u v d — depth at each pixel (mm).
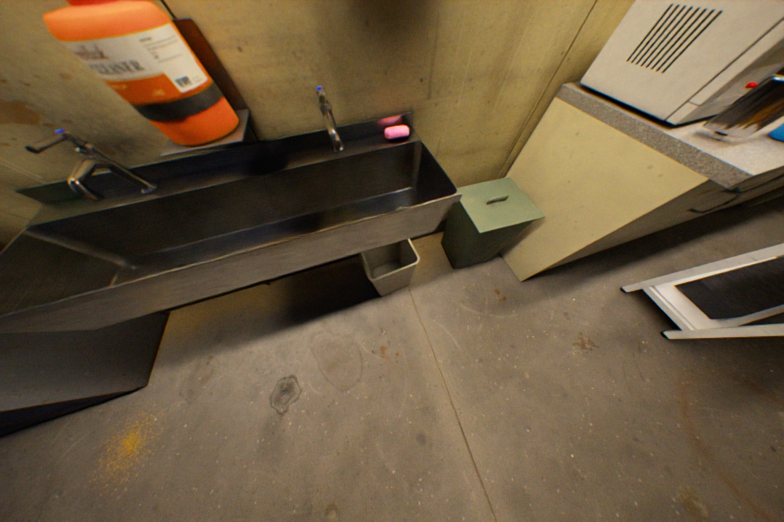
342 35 440
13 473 856
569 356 1012
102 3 268
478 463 819
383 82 541
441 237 1449
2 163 444
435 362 1023
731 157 460
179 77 326
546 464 810
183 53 325
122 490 816
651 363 983
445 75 574
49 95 384
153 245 628
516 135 867
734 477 771
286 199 644
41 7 310
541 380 963
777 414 864
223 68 422
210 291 530
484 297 1195
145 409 961
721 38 426
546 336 1067
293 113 536
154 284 417
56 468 860
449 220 1138
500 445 845
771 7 372
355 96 548
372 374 1003
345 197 712
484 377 978
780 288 919
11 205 514
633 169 602
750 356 983
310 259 547
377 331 1114
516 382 962
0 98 370
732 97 492
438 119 686
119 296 417
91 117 426
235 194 579
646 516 729
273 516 763
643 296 1162
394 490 787
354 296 1230
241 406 953
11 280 440
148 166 524
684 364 975
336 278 1302
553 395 930
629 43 550
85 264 553
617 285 1204
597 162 683
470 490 780
